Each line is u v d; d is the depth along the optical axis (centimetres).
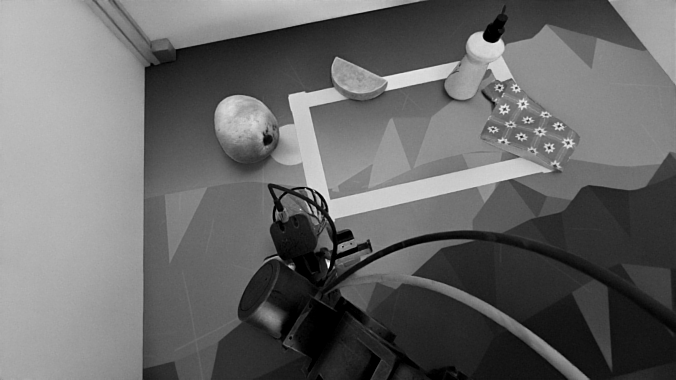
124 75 57.4
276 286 23.2
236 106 47.8
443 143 56.6
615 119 57.1
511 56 63.4
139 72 63.2
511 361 43.6
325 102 60.9
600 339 44.2
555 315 45.5
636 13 63.2
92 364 36.6
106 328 39.9
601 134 56.1
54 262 34.7
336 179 54.8
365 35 67.0
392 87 61.6
